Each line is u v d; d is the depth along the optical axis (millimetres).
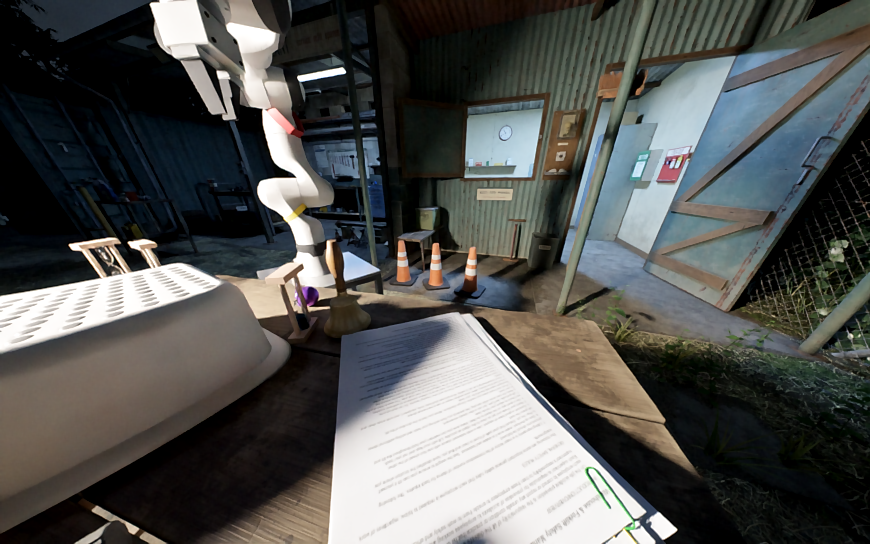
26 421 168
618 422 233
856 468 843
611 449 210
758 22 1730
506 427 208
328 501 177
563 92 2262
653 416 239
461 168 2795
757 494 776
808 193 1408
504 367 280
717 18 1792
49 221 4975
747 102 1735
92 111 3923
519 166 4698
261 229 4621
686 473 193
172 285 258
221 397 252
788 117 1506
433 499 166
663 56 1948
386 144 2547
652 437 220
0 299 229
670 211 2337
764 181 1610
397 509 163
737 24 1773
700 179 2036
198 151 5300
